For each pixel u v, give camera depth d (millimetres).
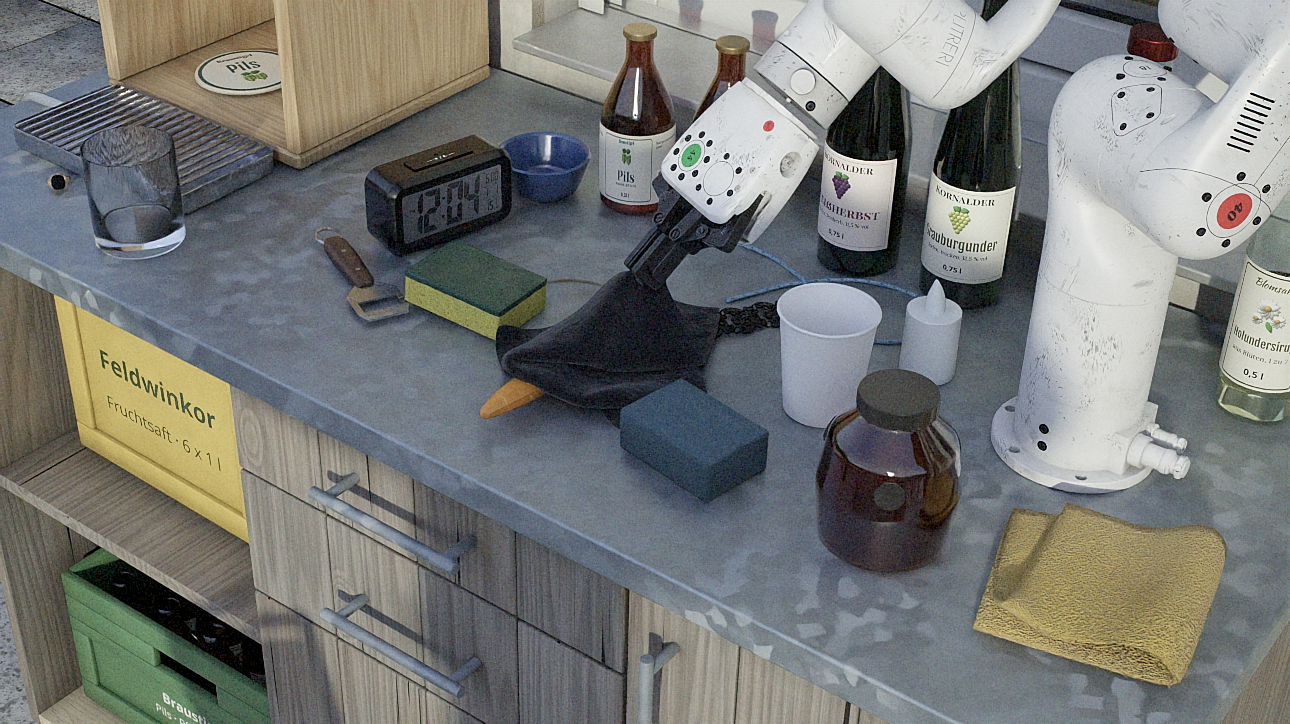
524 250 1614
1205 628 1211
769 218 1395
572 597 1366
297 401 1424
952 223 1503
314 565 1573
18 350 1920
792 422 1400
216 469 1833
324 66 1697
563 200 1695
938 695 1150
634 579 1263
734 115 1400
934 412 1207
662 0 1956
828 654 1180
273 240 1617
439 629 1497
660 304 1438
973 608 1222
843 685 1179
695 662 1310
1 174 1709
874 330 1357
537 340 1402
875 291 1570
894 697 1154
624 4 1964
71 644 2143
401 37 1771
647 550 1264
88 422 1951
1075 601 1197
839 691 1184
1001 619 1200
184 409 1821
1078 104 1220
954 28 1299
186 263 1579
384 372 1443
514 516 1316
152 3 1839
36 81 3893
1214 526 1304
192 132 1740
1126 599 1194
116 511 1900
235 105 1802
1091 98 1212
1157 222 1153
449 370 1448
